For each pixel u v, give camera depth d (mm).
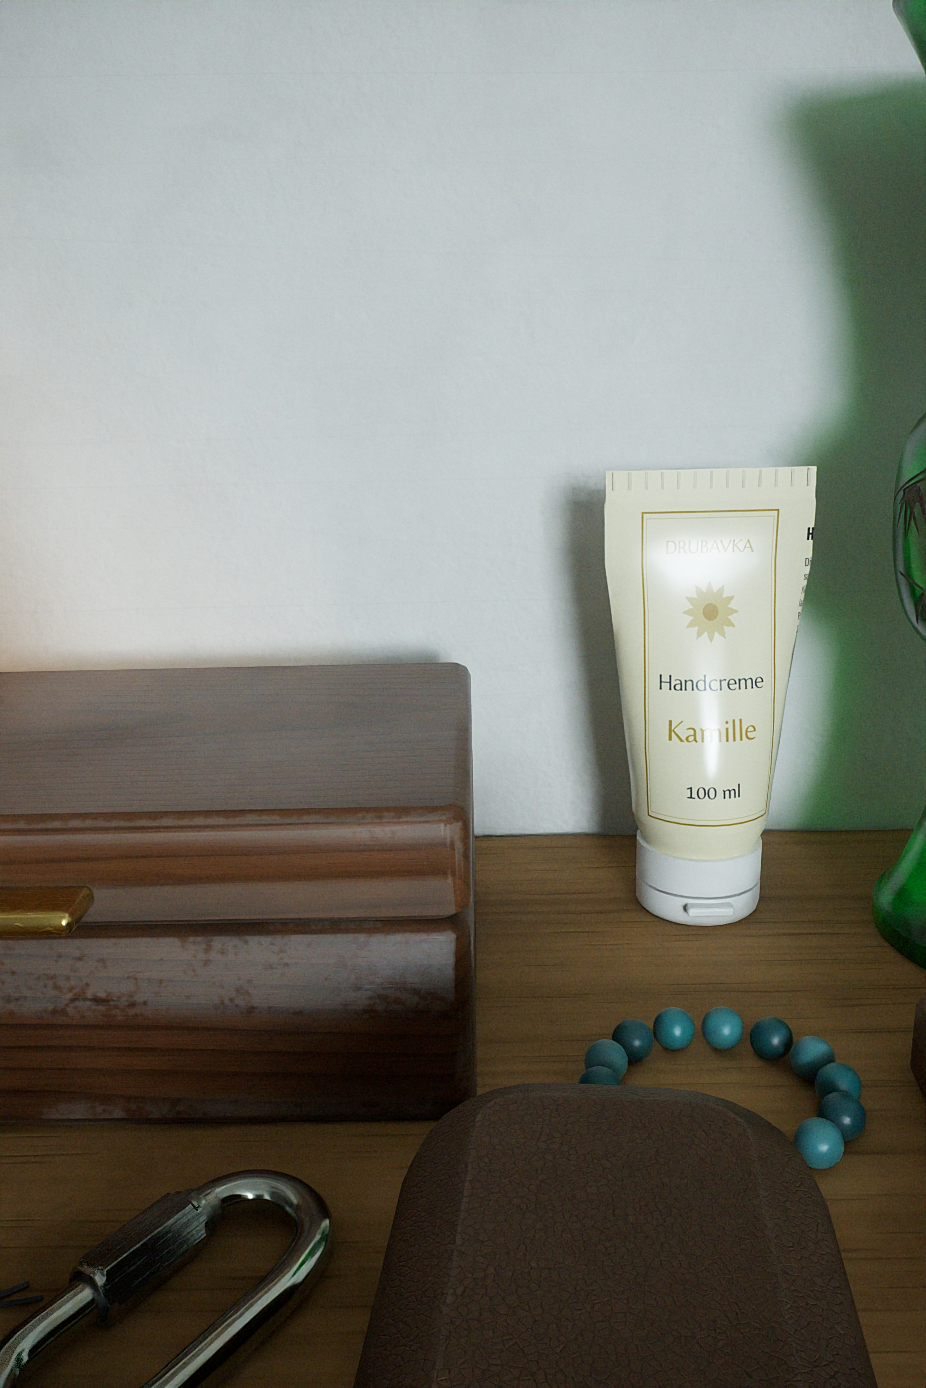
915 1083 265
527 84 350
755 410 376
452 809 237
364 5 345
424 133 354
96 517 388
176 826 236
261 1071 251
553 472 382
